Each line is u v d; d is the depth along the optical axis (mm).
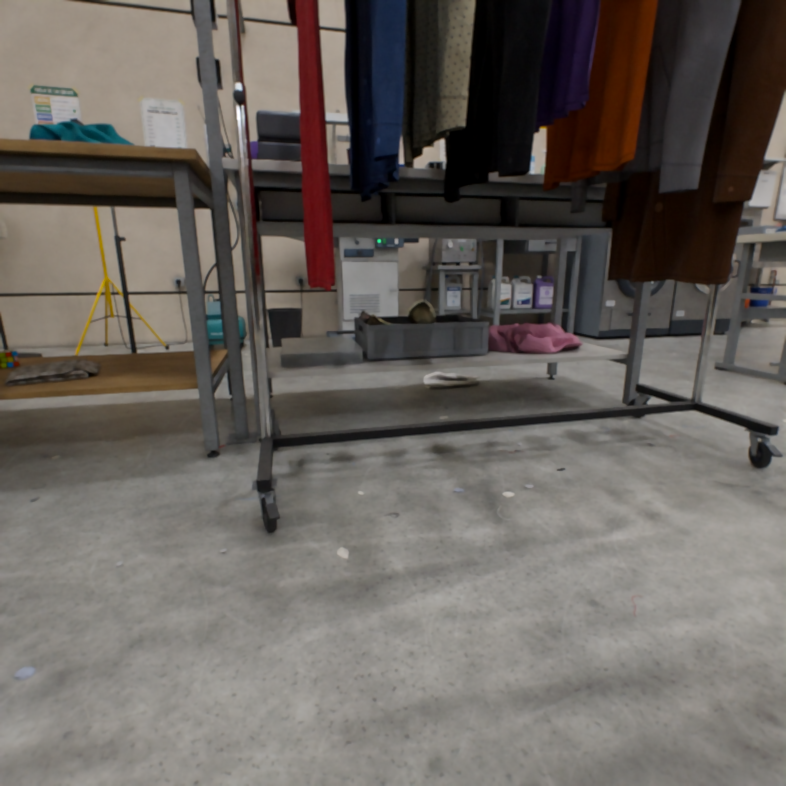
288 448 1558
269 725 608
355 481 1312
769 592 855
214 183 1418
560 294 2406
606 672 686
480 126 1193
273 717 619
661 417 1871
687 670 689
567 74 1105
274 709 630
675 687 661
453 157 1371
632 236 1531
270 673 687
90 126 1424
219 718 618
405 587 872
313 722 612
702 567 927
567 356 1875
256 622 786
